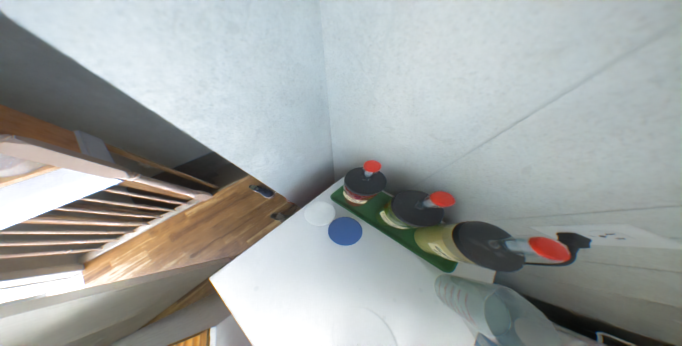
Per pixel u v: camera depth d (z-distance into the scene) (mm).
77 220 855
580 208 210
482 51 148
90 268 997
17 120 765
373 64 221
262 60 199
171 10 128
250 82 208
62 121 1328
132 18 118
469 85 174
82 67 1217
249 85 210
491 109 180
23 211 678
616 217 194
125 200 1786
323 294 304
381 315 283
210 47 158
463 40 149
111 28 115
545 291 458
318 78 282
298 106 297
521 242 342
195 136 208
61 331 471
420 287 311
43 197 690
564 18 111
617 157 152
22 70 1074
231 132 240
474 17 134
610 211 193
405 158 344
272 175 403
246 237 1126
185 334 346
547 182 209
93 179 762
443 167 300
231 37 164
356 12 183
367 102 283
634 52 107
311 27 212
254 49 185
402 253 353
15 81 1084
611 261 248
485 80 163
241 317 282
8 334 359
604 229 213
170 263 1015
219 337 331
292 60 226
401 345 258
